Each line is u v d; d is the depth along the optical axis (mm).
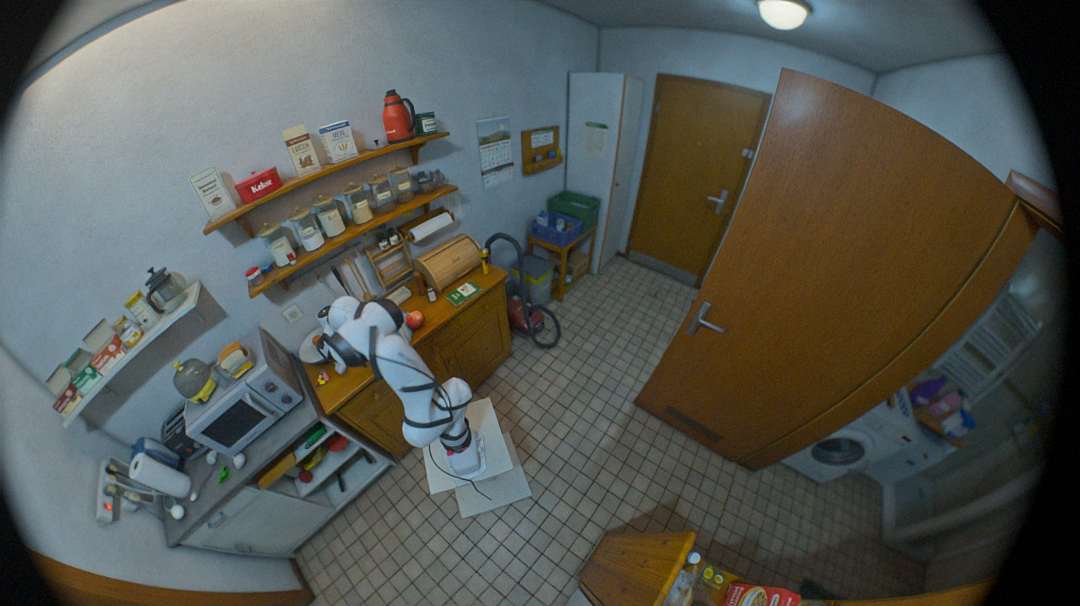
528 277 2203
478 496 1366
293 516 914
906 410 587
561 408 1789
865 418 721
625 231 2905
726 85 1406
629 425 1654
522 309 2227
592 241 2597
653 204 2467
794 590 658
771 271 743
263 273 819
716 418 1278
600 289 2700
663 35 1446
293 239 929
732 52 1218
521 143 1761
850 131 353
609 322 2360
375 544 1128
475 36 1066
